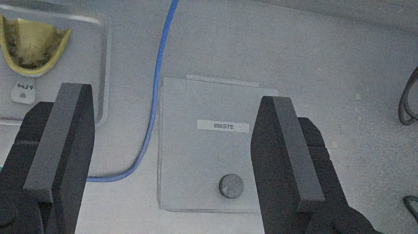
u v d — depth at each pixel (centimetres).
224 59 55.5
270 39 58.5
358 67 62.5
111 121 48.8
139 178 48.3
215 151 51.5
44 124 9.7
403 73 65.2
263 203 10.5
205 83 53.1
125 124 49.2
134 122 49.6
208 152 51.1
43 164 8.3
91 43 49.9
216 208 49.9
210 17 56.2
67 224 8.8
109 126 48.6
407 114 63.4
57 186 7.9
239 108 53.9
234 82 54.2
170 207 48.1
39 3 47.5
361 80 62.1
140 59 51.6
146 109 50.4
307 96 58.4
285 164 9.0
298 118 10.9
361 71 62.5
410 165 61.4
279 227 9.1
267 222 10.0
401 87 64.4
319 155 9.9
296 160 9.1
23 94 46.1
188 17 55.1
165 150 49.5
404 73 65.2
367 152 59.5
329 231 7.7
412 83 59.0
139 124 49.8
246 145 53.0
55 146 8.7
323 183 9.3
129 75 50.7
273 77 57.3
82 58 49.1
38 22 46.1
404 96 59.9
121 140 48.6
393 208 58.8
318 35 61.4
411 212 56.8
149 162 49.1
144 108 50.4
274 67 57.7
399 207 59.2
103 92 47.5
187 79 53.1
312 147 10.1
